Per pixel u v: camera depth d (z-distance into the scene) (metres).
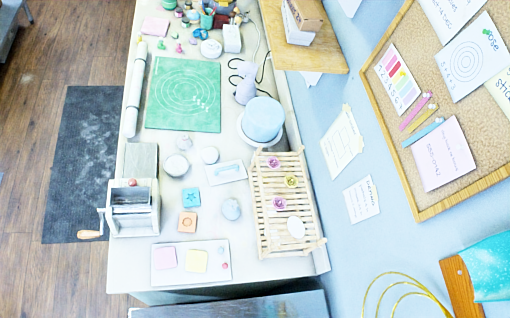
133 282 0.903
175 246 0.970
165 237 0.989
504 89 0.404
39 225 1.721
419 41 0.574
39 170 1.884
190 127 1.207
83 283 1.622
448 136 0.510
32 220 1.726
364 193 0.784
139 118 1.194
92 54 2.441
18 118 2.031
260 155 1.033
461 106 0.486
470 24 0.457
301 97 1.187
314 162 1.078
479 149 0.454
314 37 0.886
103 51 2.479
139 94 1.194
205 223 1.038
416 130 0.592
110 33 2.597
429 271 0.565
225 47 1.448
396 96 0.642
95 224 1.791
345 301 0.872
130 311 0.824
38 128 2.025
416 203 0.593
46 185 1.847
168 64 1.351
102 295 1.614
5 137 1.942
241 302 0.894
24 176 1.844
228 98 1.332
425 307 0.569
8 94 2.108
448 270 0.507
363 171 0.791
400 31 0.626
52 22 2.544
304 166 1.129
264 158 1.030
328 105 0.973
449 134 0.508
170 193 1.067
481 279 0.418
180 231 1.000
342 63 0.851
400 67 0.629
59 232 1.724
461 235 0.496
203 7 1.459
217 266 0.964
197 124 1.221
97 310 1.571
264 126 1.106
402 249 0.644
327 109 0.980
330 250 0.967
